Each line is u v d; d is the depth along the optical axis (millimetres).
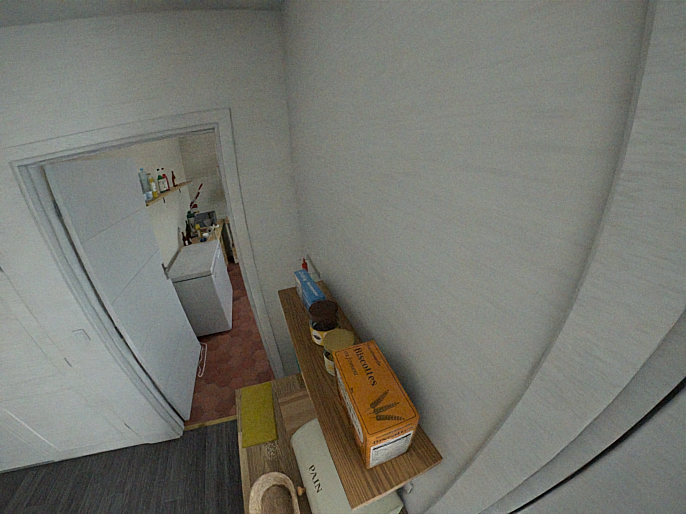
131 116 742
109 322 1055
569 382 134
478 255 226
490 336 223
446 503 312
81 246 901
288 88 900
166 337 1620
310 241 1010
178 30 691
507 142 169
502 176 182
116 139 744
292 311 754
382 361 391
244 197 1060
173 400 1423
